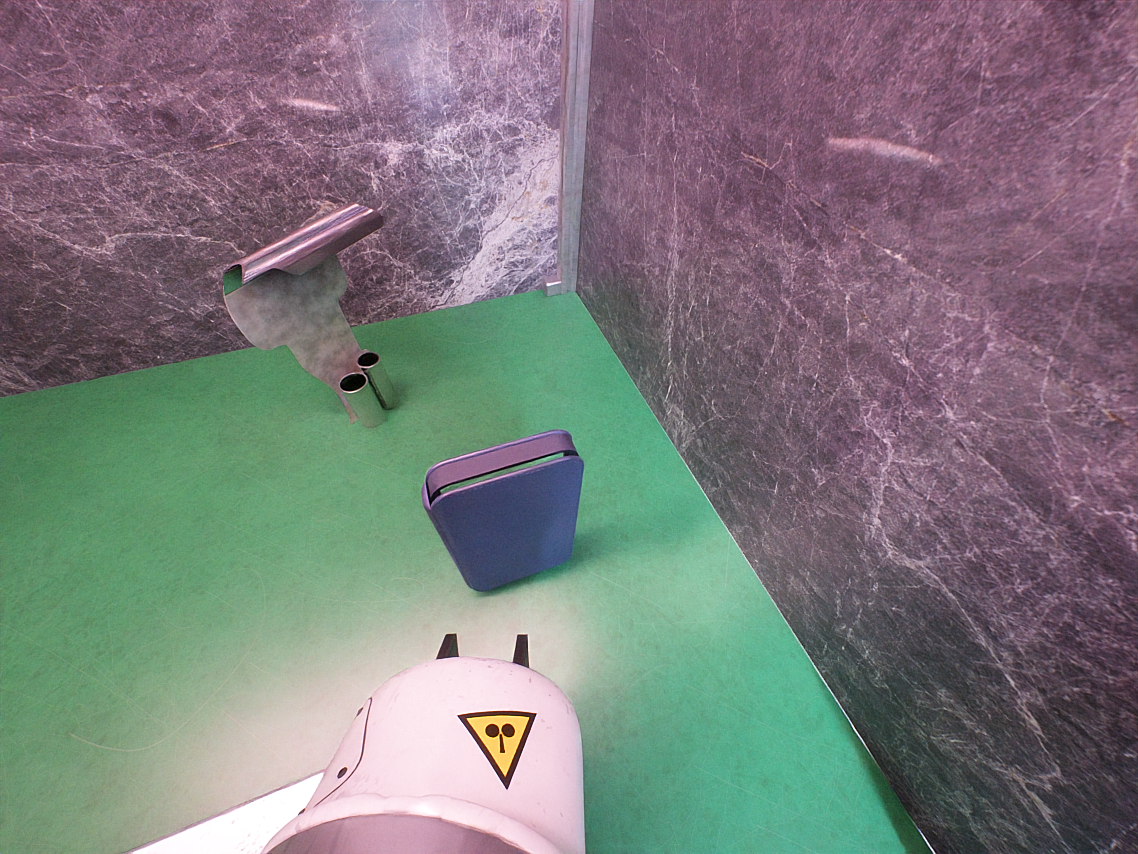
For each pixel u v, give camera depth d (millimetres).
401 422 393
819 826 230
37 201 306
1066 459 133
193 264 372
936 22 135
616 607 297
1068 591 141
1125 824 144
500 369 437
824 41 168
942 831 216
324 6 282
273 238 378
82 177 305
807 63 177
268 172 340
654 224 318
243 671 269
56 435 376
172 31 268
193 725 252
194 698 260
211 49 279
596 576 310
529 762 105
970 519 164
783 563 280
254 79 297
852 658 244
